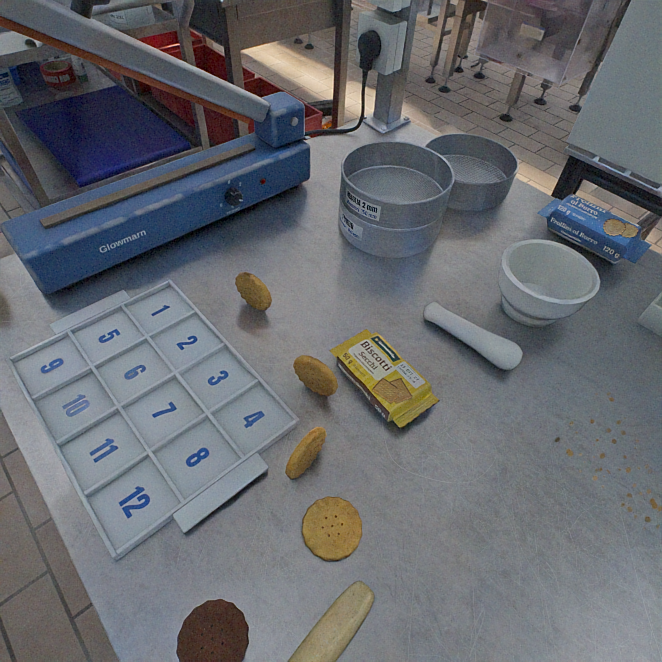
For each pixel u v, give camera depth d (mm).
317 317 560
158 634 349
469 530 407
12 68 1579
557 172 2399
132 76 501
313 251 638
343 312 567
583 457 456
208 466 431
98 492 411
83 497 401
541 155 2505
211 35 1393
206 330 535
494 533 406
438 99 2900
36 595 1093
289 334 541
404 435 464
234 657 336
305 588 373
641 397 504
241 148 663
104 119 1443
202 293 578
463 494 427
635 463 454
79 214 554
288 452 447
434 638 354
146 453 430
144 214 574
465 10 2631
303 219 683
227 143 679
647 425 482
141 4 984
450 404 489
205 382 490
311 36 3517
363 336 525
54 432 447
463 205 703
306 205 706
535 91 3034
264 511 410
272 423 462
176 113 1991
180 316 547
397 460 446
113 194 580
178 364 503
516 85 2597
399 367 485
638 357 540
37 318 542
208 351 508
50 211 560
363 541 397
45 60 1748
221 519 405
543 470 445
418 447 456
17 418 459
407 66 813
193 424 452
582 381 515
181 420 460
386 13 744
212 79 555
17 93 1524
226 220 674
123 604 361
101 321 538
